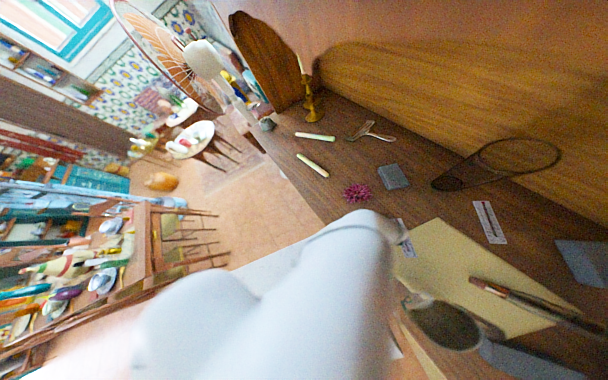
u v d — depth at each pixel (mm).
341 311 62
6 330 1802
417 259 303
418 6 77
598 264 210
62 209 2179
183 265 1063
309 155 504
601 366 196
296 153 529
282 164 535
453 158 344
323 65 509
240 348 51
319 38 147
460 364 238
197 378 76
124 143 2884
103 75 2008
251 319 66
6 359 1831
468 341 186
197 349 84
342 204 402
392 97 379
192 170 2340
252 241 1458
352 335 54
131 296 797
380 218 198
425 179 350
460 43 221
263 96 952
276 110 627
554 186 248
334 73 492
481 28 66
